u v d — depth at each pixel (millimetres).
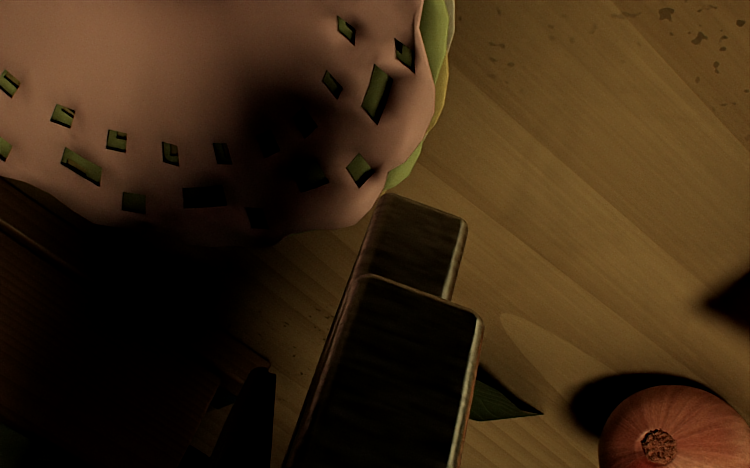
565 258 275
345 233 304
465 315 85
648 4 200
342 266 319
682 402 284
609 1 203
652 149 231
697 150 227
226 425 118
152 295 371
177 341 373
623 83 219
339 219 224
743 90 209
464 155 256
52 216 357
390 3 174
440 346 81
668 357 296
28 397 334
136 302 366
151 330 371
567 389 331
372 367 78
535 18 213
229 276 351
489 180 260
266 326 372
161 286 376
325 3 192
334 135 214
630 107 223
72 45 241
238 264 342
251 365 387
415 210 124
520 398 347
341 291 332
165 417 362
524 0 210
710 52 204
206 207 249
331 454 71
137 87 243
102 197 258
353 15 186
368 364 78
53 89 247
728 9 195
